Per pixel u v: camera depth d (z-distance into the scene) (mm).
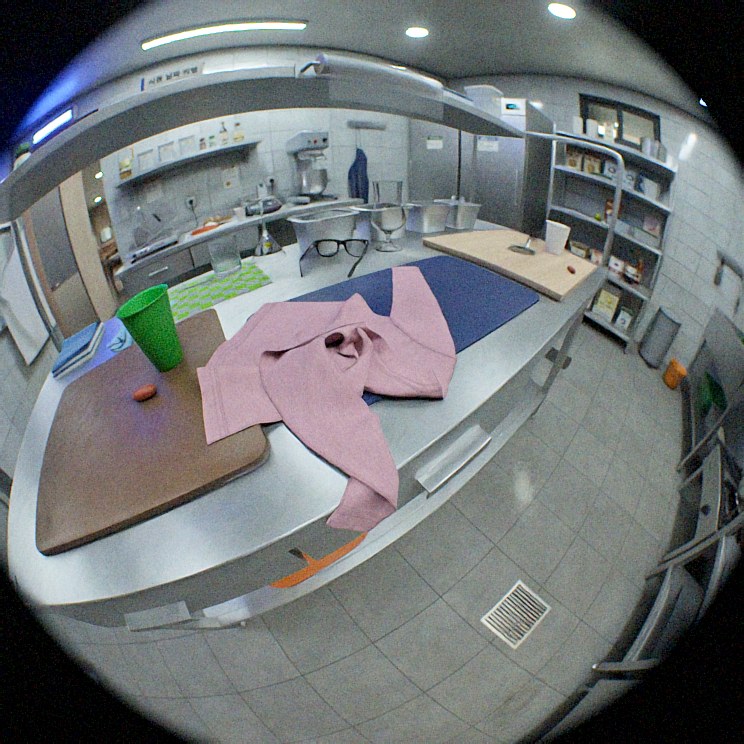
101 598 72
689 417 967
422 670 431
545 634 430
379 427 236
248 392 269
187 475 189
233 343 350
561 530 772
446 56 1325
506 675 334
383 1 514
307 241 638
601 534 686
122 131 205
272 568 225
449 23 713
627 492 790
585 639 325
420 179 2504
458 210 860
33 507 95
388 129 2135
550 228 637
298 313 409
